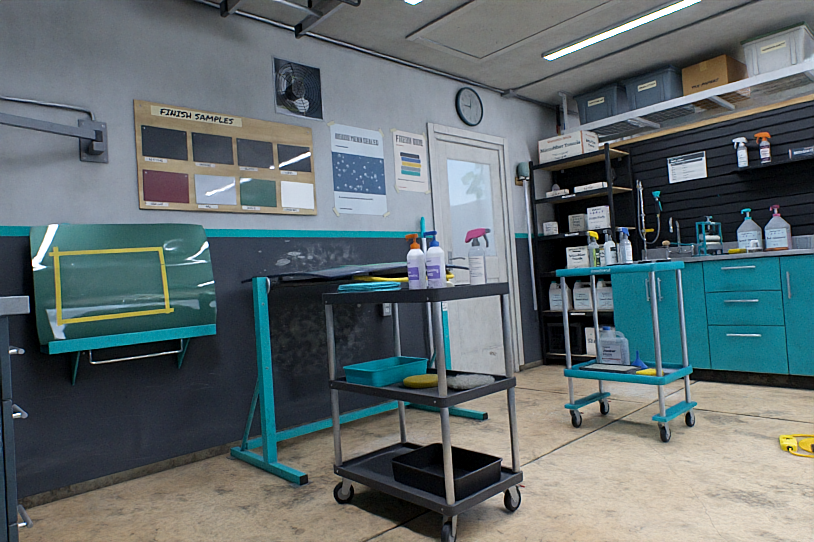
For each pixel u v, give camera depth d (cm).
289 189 332.9
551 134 542.8
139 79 278.9
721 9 356.9
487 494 184.0
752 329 362.1
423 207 413.1
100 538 201.2
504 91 485.7
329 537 189.4
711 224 407.5
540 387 409.3
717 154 430.9
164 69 287.8
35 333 241.8
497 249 474.2
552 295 502.9
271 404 262.2
